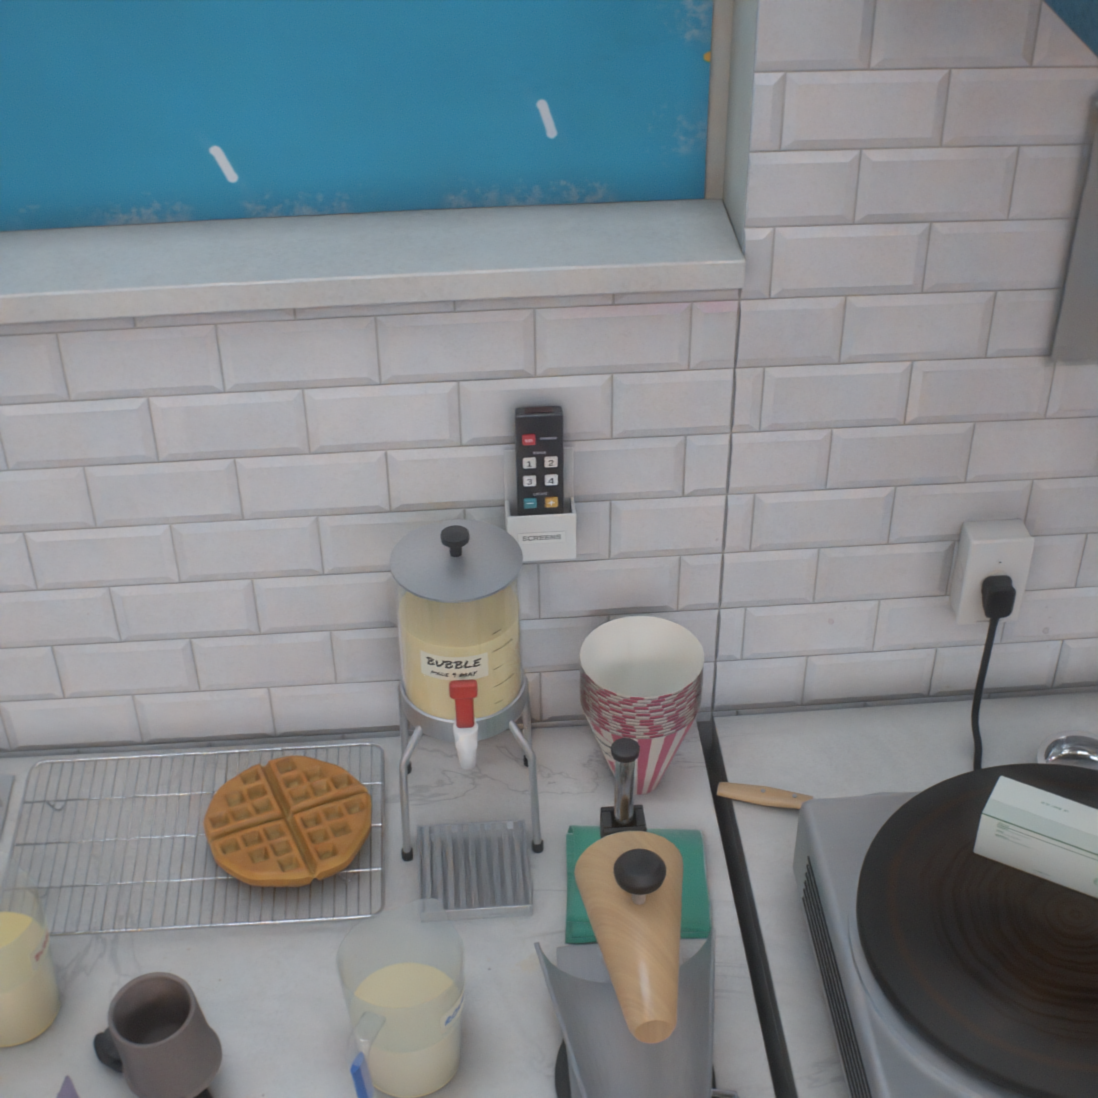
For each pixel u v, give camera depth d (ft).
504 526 5.808
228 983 5.393
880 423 5.696
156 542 5.716
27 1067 5.118
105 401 5.370
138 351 5.262
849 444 5.728
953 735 6.331
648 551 5.933
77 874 5.764
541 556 5.759
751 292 5.338
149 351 5.266
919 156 5.097
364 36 5.096
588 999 5.205
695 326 5.401
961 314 5.451
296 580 5.877
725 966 5.456
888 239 5.261
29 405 5.353
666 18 5.147
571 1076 5.044
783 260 5.276
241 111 5.205
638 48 5.199
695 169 5.469
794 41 4.836
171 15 4.997
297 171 5.346
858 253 5.282
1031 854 4.996
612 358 5.438
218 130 5.236
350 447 5.561
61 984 5.380
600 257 5.202
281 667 6.104
